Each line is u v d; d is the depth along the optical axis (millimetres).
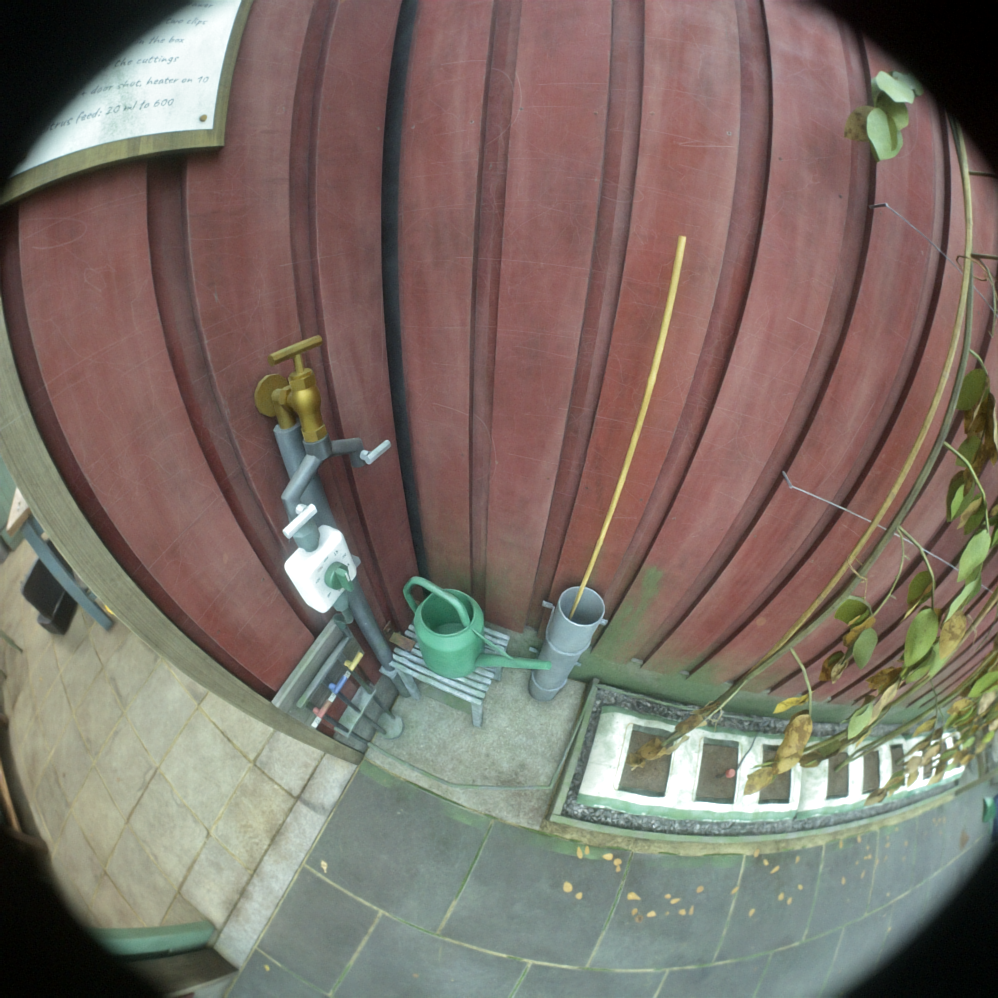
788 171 164
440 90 221
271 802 620
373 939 342
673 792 654
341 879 486
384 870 541
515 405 542
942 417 206
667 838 587
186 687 815
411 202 365
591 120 222
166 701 738
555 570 785
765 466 448
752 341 338
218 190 145
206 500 287
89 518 152
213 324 228
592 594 725
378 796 725
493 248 403
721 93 125
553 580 810
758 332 326
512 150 281
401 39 148
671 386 427
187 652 273
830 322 273
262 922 266
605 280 384
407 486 813
